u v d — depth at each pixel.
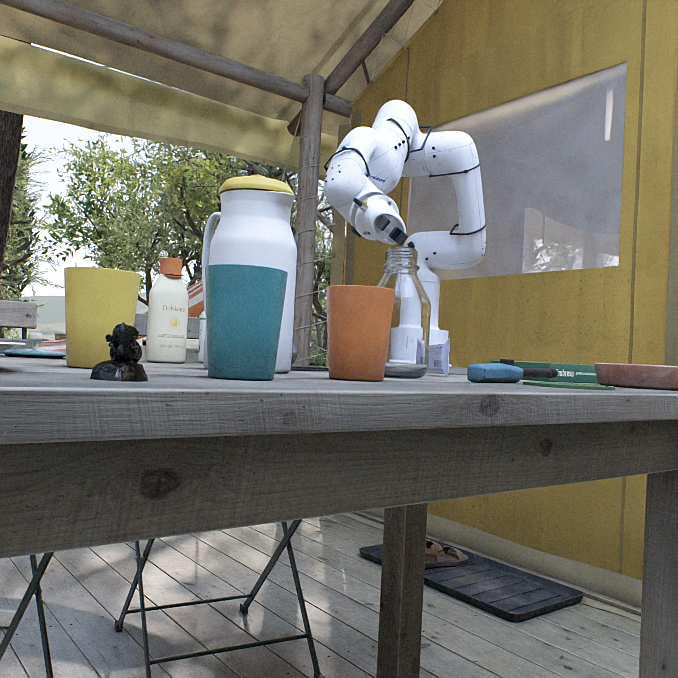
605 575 2.236
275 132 3.823
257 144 3.757
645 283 2.185
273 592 2.142
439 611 2.053
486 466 0.706
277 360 0.804
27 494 0.432
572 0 2.467
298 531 2.889
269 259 0.795
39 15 2.715
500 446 0.719
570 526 2.355
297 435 0.559
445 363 1.047
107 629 1.801
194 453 0.502
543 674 1.670
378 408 0.526
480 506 2.689
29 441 0.371
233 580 2.235
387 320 0.712
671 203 2.128
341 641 1.802
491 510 2.643
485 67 2.789
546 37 2.553
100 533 0.460
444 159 1.262
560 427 0.786
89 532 0.456
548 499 2.434
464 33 2.906
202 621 1.887
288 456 0.554
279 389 0.473
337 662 1.677
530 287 2.550
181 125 3.467
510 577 2.395
